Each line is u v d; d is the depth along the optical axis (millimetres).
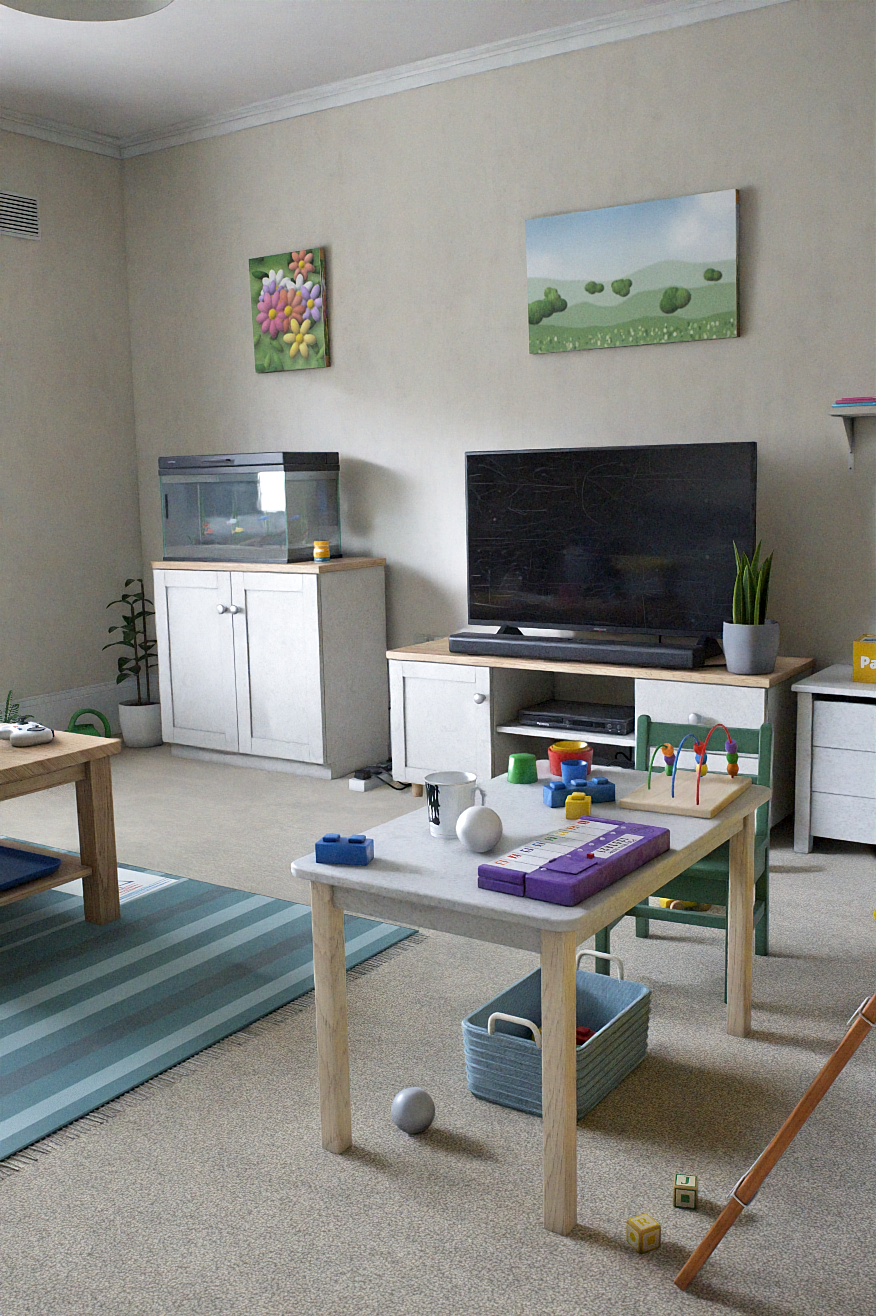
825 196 3417
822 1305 1485
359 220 4308
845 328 3437
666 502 3555
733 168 3551
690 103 3595
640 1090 2029
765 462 3617
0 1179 1802
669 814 2014
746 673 3251
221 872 3227
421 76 4072
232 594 4286
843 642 3559
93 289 4842
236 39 3764
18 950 2691
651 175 3692
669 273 3661
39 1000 2425
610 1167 1803
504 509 3862
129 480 5062
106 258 4886
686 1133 1891
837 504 3516
